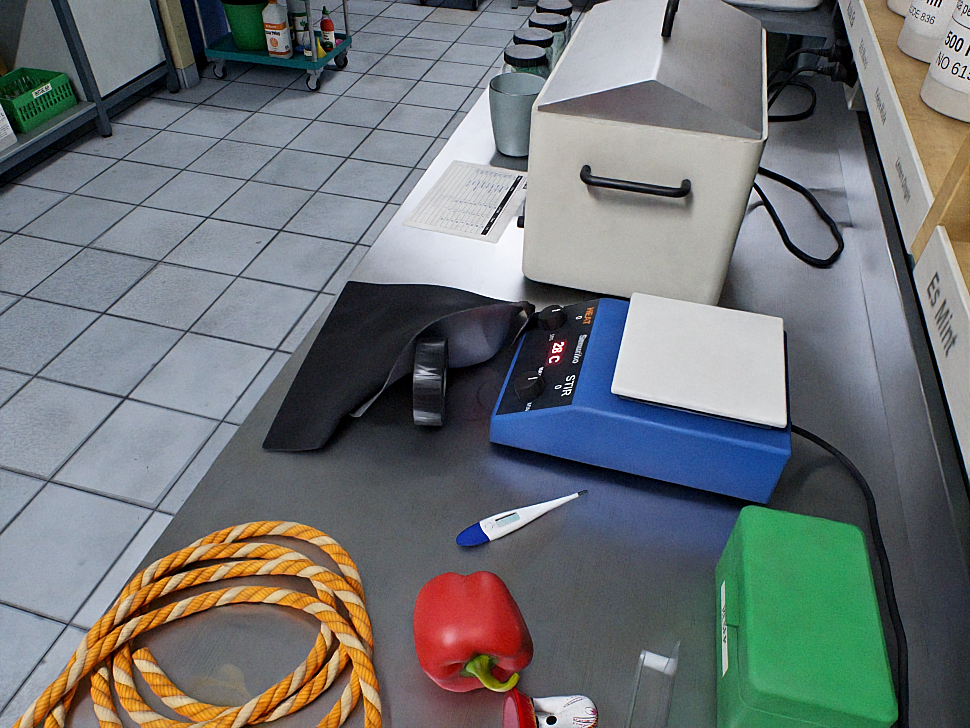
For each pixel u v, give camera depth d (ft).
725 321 2.153
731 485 1.997
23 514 5.527
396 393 2.368
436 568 1.888
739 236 3.098
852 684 1.393
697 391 1.930
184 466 5.892
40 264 7.988
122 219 8.703
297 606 1.756
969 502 1.799
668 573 1.884
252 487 2.077
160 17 10.970
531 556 1.917
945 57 1.473
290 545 1.935
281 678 1.670
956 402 0.954
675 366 2.003
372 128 10.652
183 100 11.337
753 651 1.441
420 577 1.868
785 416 1.866
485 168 3.530
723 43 2.619
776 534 1.645
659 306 2.204
